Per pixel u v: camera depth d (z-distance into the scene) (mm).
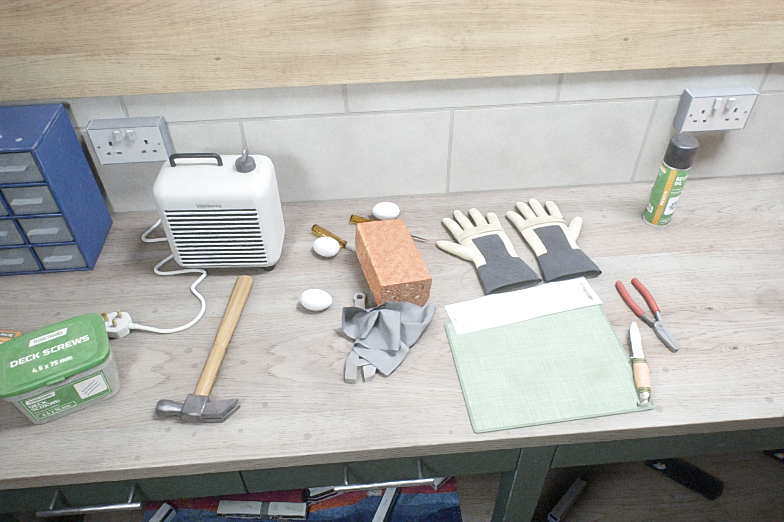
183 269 1257
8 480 927
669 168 1240
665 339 1089
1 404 1020
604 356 1072
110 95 1186
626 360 1065
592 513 1565
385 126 1297
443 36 1159
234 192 1101
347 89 1232
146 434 974
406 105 1267
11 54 1116
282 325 1140
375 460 1034
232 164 1143
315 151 1326
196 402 987
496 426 972
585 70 1231
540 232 1288
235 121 1261
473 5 1123
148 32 1109
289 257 1279
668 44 1207
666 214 1310
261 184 1110
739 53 1233
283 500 1601
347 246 1287
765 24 1194
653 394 1016
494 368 1056
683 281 1211
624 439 1054
